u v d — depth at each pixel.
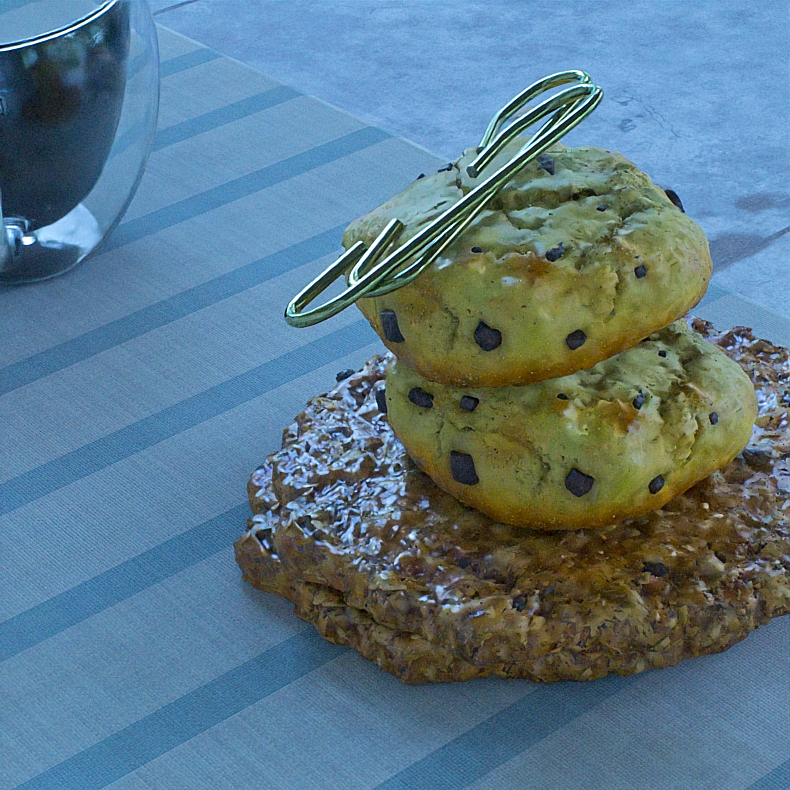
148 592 0.461
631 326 0.414
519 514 0.423
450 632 0.409
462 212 0.411
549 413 0.415
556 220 0.418
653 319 0.415
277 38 3.042
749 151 2.597
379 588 0.418
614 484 0.415
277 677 0.433
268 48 3.011
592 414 0.417
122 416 0.527
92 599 0.461
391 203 0.445
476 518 0.436
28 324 0.572
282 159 0.652
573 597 0.414
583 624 0.407
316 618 0.438
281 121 0.678
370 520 0.437
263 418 0.521
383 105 2.804
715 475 0.444
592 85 0.434
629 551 0.424
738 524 0.428
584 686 0.423
